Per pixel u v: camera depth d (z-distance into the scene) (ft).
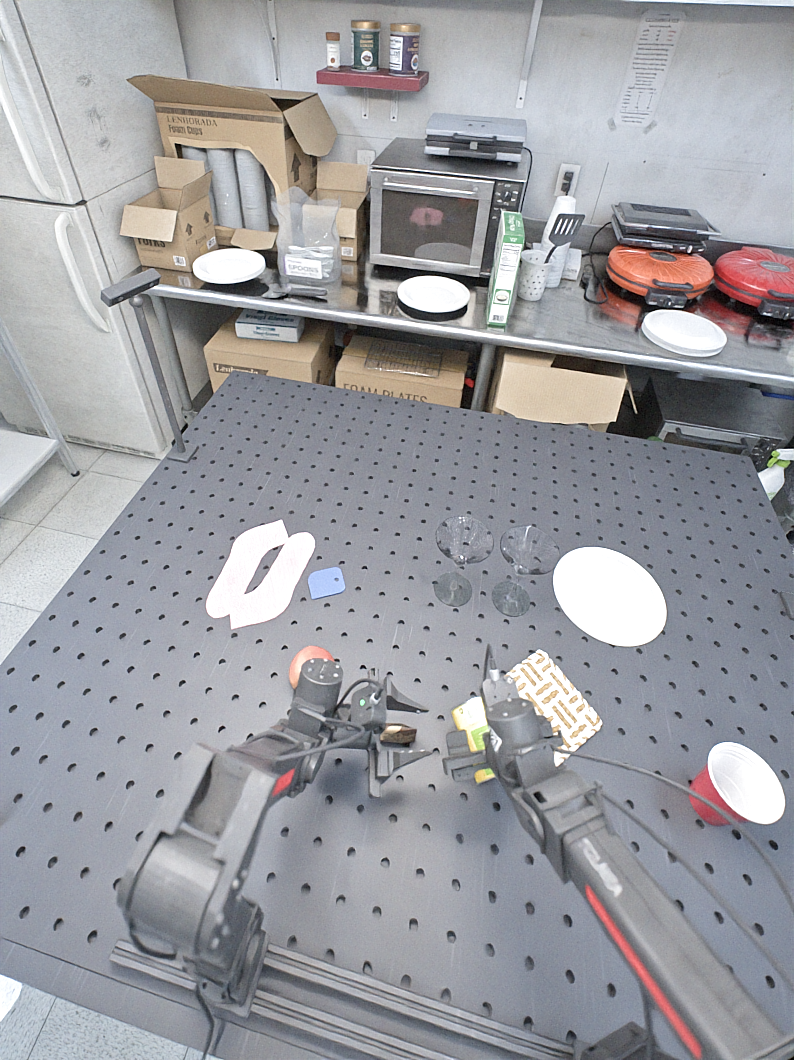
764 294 5.334
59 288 5.697
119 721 2.840
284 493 4.137
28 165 4.599
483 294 5.588
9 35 4.135
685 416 6.048
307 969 2.125
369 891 2.348
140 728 2.817
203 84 4.823
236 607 3.358
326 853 2.443
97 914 2.267
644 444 4.737
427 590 3.523
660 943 1.334
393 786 2.654
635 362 4.816
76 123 4.869
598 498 4.207
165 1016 2.060
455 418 4.915
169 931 1.308
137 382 6.437
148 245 5.652
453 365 6.519
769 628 3.389
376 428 4.769
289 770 1.890
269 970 2.157
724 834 2.555
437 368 6.457
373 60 5.657
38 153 4.722
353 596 3.470
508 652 3.211
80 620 3.271
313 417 4.855
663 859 2.472
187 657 3.119
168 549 3.697
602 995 2.136
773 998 2.136
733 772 2.604
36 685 2.968
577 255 6.045
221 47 6.243
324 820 2.537
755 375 4.648
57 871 2.369
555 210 5.312
